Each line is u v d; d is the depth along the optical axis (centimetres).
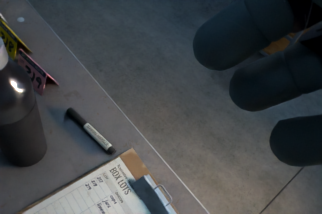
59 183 52.5
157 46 183.3
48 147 55.9
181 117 155.8
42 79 60.0
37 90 62.3
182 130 151.3
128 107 153.7
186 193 55.4
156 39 186.7
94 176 53.7
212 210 130.2
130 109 153.2
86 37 177.3
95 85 66.1
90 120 60.8
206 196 133.4
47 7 186.5
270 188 141.1
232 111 163.9
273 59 7.6
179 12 206.4
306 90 7.4
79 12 188.9
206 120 157.4
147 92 161.4
